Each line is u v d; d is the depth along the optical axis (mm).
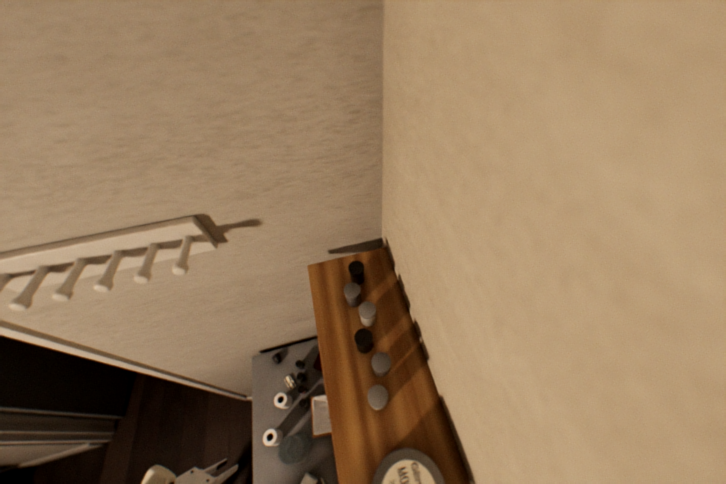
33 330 664
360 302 601
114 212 457
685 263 99
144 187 437
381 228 691
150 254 490
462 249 273
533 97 148
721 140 84
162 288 648
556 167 144
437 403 491
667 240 103
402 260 546
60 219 442
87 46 294
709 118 85
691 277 98
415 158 345
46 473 1566
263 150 441
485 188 211
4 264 458
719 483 104
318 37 342
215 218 524
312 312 976
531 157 159
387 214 588
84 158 380
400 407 488
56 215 434
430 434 465
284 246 645
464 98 211
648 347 119
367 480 431
